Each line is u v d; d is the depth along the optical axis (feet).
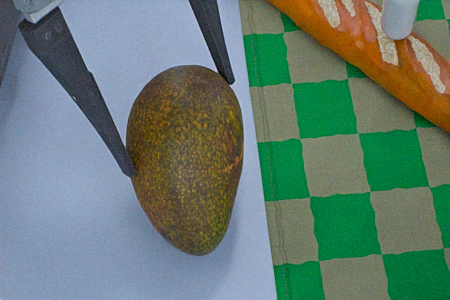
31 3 1.599
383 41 2.111
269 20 2.237
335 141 2.077
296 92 2.137
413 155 2.065
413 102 2.078
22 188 1.999
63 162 2.033
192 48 2.193
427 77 2.061
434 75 2.071
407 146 2.076
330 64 2.179
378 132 2.092
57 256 1.924
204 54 2.186
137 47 2.190
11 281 1.894
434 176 2.040
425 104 2.060
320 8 2.150
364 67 2.124
